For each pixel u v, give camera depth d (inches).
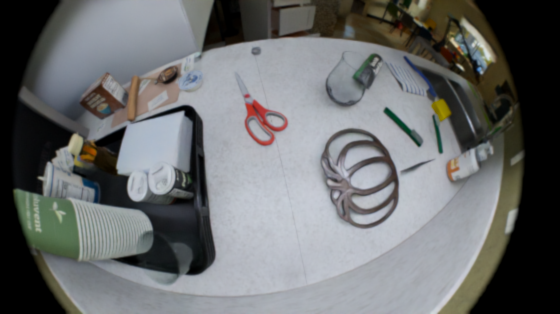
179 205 9.48
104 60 12.05
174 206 9.45
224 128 11.72
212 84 13.48
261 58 14.64
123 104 12.71
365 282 5.71
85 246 2.79
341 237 8.75
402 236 8.21
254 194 9.97
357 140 10.49
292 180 10.24
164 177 6.74
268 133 11.01
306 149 10.97
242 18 58.21
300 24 47.42
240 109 12.30
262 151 10.99
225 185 10.21
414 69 14.56
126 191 9.74
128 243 5.99
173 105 12.83
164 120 9.90
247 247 8.76
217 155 10.97
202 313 5.16
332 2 51.58
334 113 12.03
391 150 10.78
